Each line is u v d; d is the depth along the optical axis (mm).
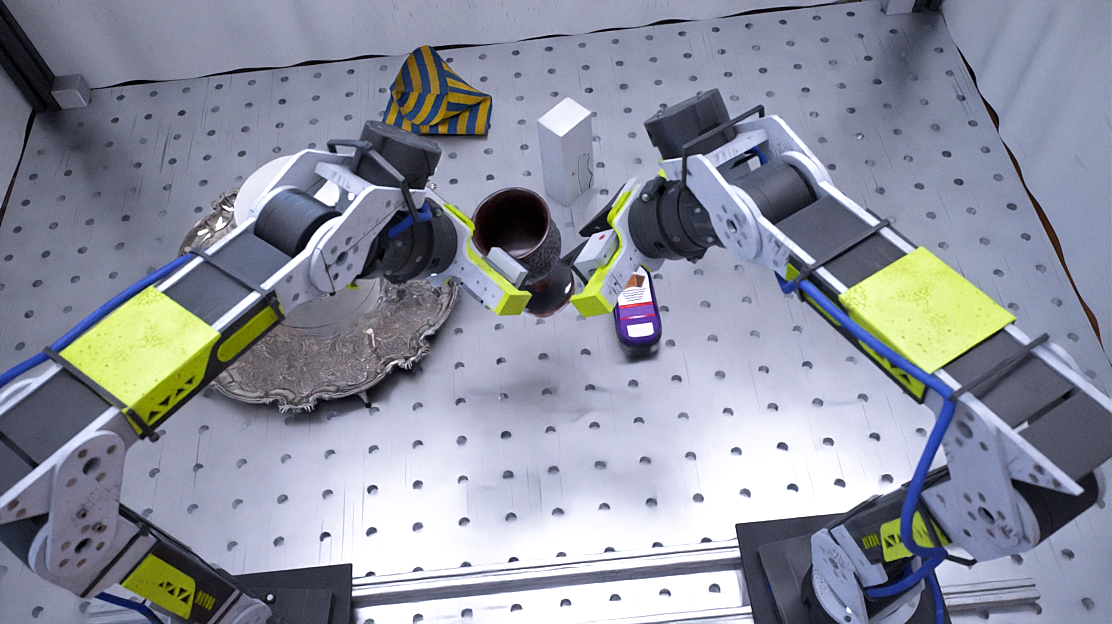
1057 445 484
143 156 1342
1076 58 1052
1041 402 503
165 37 1359
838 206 615
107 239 1260
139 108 1399
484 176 1270
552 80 1363
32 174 1340
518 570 948
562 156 1144
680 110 668
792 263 596
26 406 546
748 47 1369
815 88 1312
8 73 1343
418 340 1095
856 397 1043
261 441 1072
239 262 617
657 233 730
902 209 1183
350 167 691
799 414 1037
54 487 523
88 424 538
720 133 680
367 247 662
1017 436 490
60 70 1402
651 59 1377
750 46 1370
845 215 609
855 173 1222
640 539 973
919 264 570
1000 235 1149
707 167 630
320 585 946
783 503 982
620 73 1360
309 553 993
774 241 609
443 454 1044
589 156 1193
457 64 1398
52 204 1304
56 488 523
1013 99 1195
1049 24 1096
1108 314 1047
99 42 1368
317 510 1019
